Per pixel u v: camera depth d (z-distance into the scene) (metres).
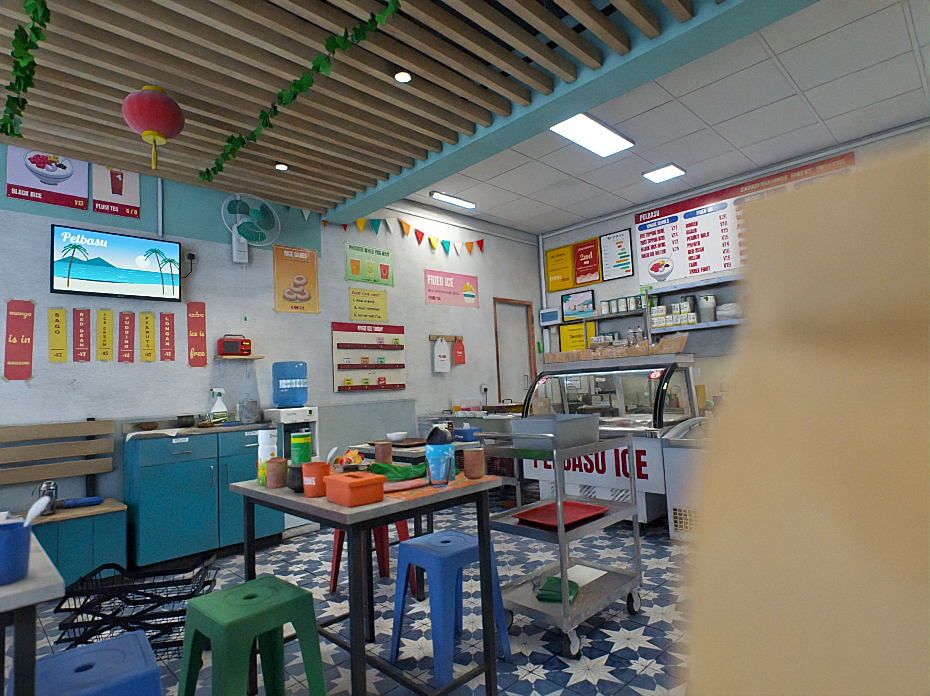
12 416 3.061
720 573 0.090
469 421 4.677
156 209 3.697
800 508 0.088
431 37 2.413
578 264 6.405
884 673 0.071
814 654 0.078
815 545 0.083
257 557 3.420
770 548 0.087
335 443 4.520
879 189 0.118
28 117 2.897
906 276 0.114
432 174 3.732
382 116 2.985
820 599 0.078
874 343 0.110
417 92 2.761
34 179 3.225
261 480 1.820
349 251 4.795
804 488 0.090
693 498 0.105
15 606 0.882
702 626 0.092
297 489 1.644
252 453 3.595
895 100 3.835
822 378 0.109
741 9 2.194
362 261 4.886
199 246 3.879
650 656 1.971
